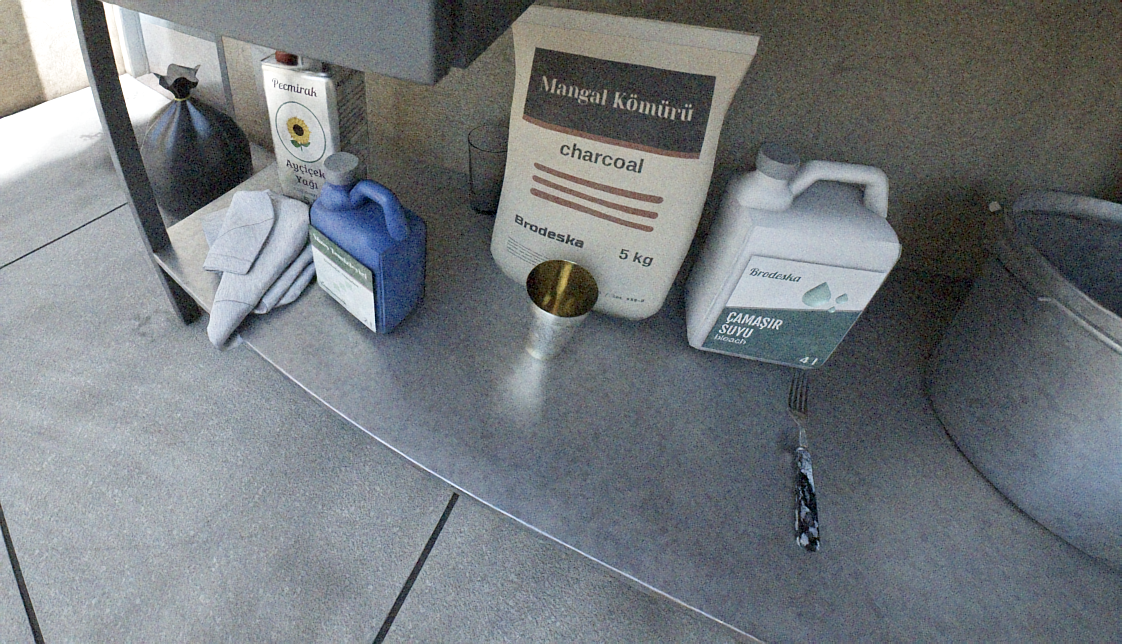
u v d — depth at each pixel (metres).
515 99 0.503
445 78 0.838
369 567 0.276
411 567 0.273
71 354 0.544
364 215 0.469
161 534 0.296
